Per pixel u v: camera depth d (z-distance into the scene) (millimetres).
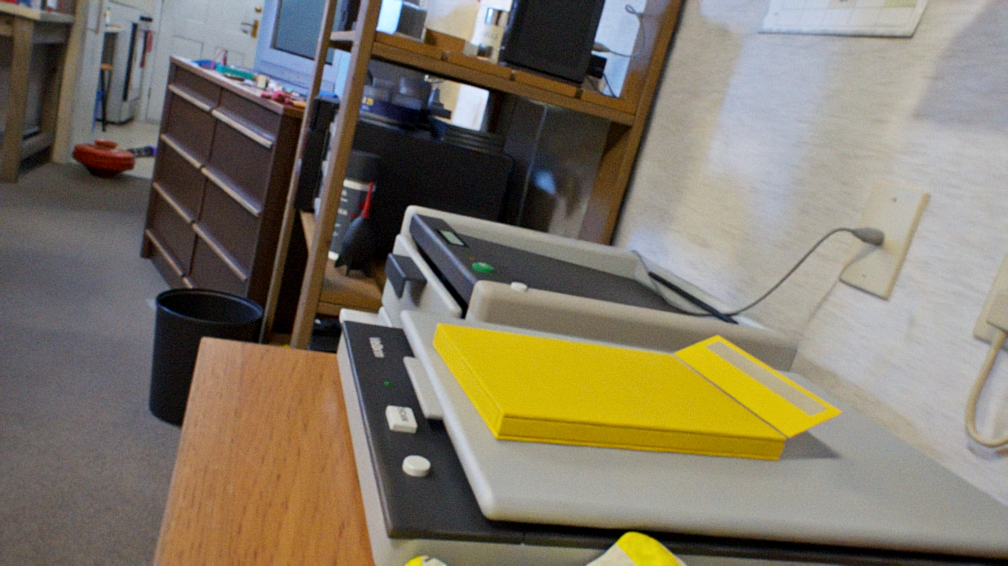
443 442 404
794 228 920
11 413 1727
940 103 758
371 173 1360
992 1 725
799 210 917
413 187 1464
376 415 414
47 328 2190
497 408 389
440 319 560
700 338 732
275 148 1974
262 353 541
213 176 2363
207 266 2412
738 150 1050
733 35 1109
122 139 5440
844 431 554
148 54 6385
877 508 431
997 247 677
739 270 1003
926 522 431
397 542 322
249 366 514
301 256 2117
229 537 337
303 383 510
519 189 1836
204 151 2517
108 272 2759
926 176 758
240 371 503
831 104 898
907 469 510
